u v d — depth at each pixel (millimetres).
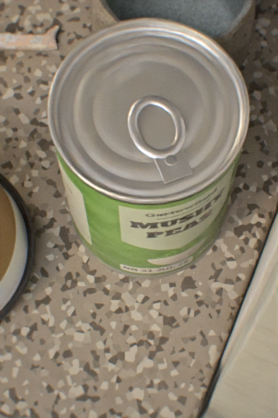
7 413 416
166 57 355
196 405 418
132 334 428
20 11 481
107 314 430
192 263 435
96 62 355
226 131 345
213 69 353
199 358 424
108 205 347
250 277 440
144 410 417
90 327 428
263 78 469
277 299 217
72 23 479
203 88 351
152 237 375
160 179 340
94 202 353
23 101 464
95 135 345
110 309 431
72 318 430
